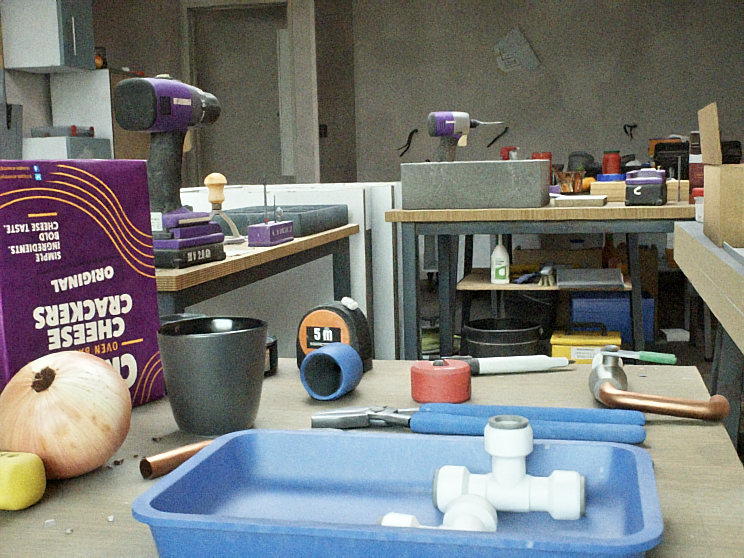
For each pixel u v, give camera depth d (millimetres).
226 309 2122
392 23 7306
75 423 627
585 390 864
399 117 7380
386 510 568
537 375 929
